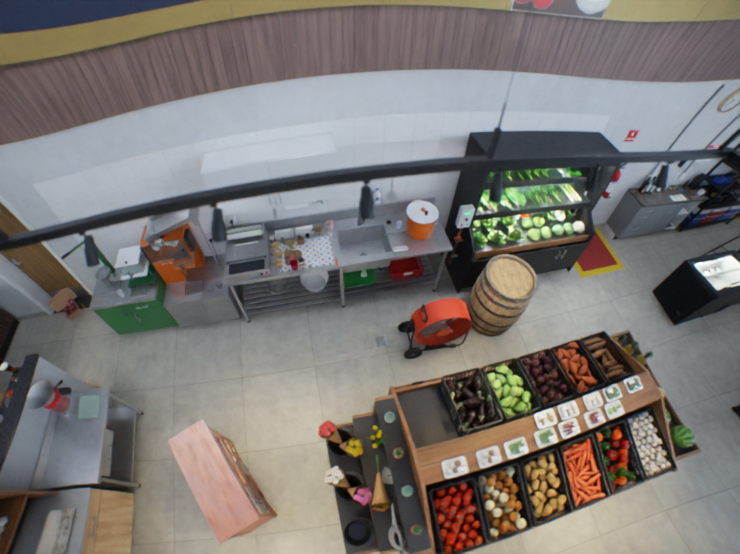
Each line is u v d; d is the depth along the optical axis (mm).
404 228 4050
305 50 2495
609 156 1917
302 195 3336
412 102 3071
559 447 2513
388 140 3378
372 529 2867
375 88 2899
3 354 3954
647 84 3134
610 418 2488
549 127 3509
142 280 3752
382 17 2367
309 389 3863
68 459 2581
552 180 3745
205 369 3986
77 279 3960
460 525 2310
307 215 3977
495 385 2913
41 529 2216
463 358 4052
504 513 2378
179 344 4172
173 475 3246
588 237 4226
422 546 2194
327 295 4356
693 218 4999
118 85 2322
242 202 3251
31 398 2388
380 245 4242
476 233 4129
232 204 3244
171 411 3668
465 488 2400
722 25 2701
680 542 2733
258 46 2388
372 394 3825
